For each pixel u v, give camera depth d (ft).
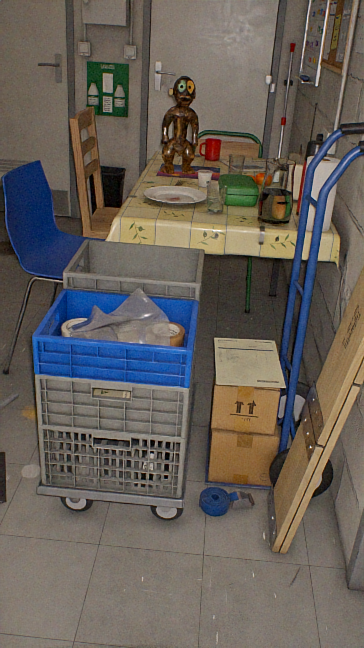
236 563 5.445
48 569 5.253
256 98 12.836
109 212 9.876
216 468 6.281
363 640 4.827
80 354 4.861
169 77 12.765
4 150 13.717
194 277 6.539
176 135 8.431
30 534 5.592
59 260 7.896
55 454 5.788
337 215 7.287
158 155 9.707
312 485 5.176
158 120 13.183
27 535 5.579
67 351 4.880
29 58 12.783
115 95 12.776
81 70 12.822
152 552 5.496
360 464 5.310
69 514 5.849
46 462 5.392
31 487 6.146
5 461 6.472
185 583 5.215
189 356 4.777
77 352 4.878
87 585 5.131
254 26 12.210
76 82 12.940
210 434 6.456
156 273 6.549
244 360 6.302
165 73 12.539
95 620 4.838
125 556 5.436
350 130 5.548
